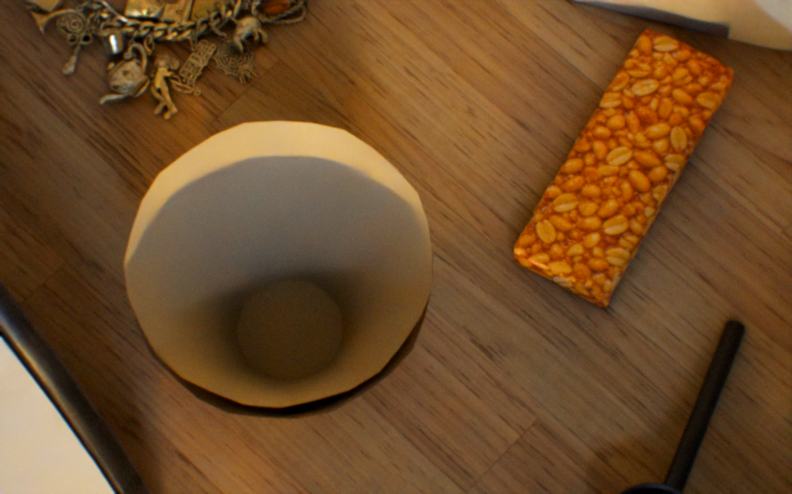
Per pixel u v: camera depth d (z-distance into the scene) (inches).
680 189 33.50
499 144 33.83
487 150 33.78
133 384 32.21
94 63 34.45
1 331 27.38
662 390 32.14
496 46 34.54
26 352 27.40
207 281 31.22
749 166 33.65
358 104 34.13
